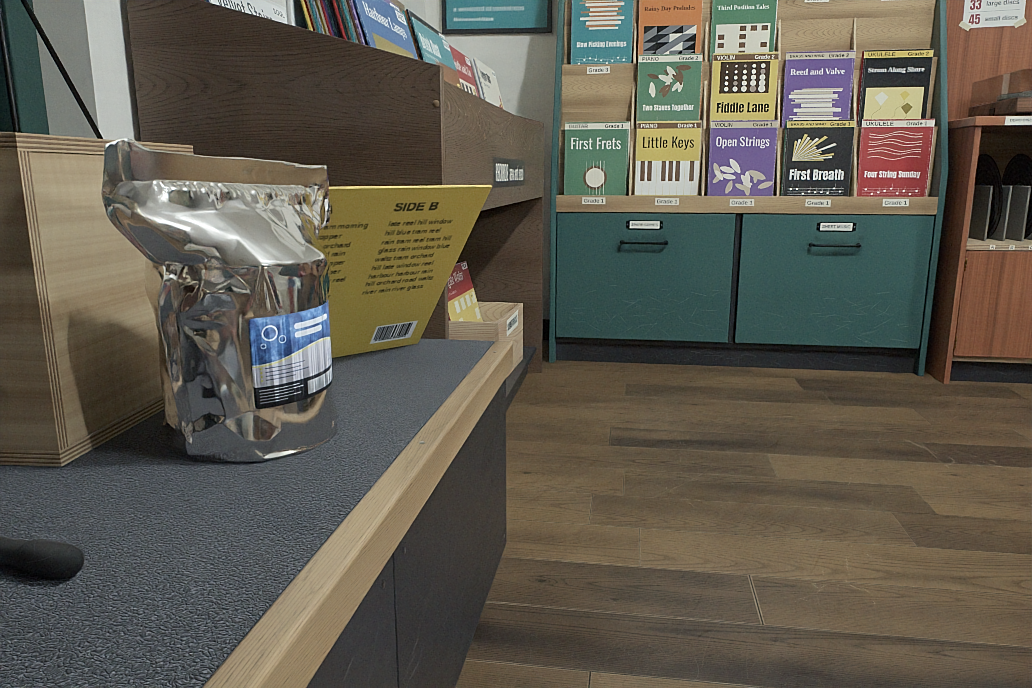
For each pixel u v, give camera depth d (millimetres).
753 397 2491
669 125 2753
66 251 708
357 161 1297
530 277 2723
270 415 712
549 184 3221
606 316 2882
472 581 1026
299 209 795
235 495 642
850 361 2819
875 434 2137
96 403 757
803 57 2708
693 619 1248
